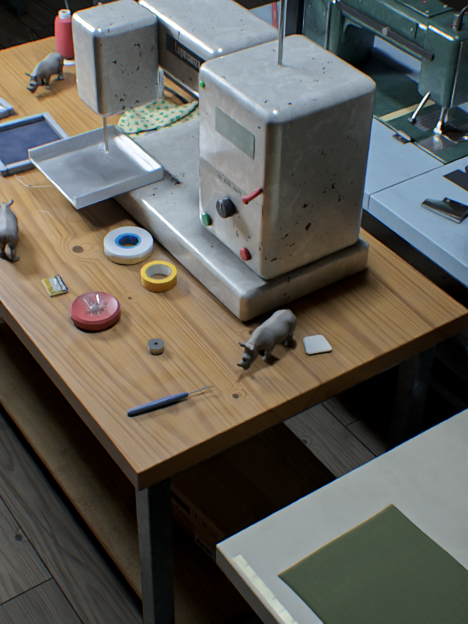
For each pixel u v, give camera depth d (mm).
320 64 1563
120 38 1668
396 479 1476
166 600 1705
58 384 1591
